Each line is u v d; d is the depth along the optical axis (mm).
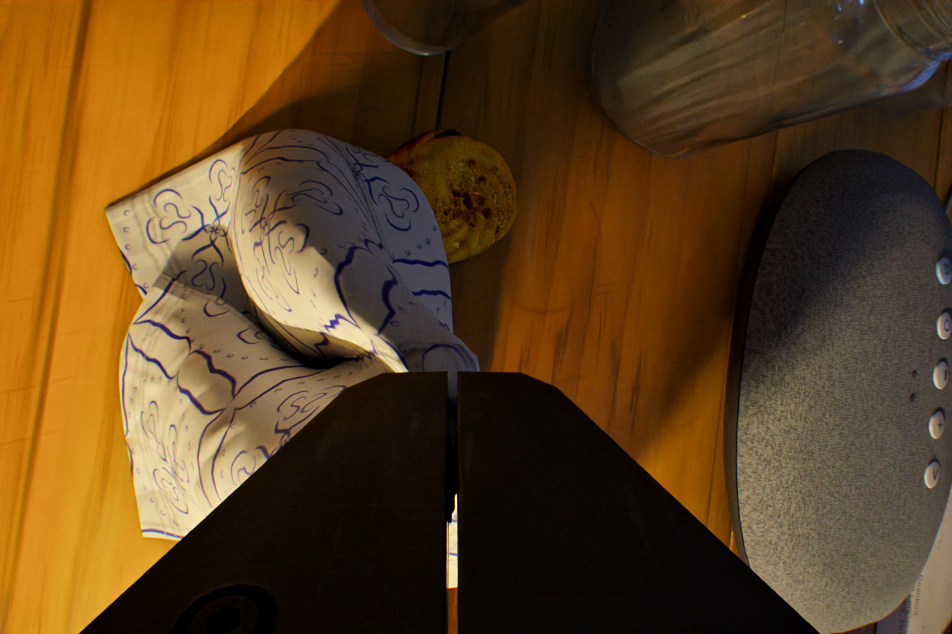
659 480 360
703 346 373
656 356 357
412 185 238
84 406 231
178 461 199
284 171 184
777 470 329
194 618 51
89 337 231
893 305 347
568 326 329
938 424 368
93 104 230
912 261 356
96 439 233
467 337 302
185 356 207
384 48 279
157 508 237
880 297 342
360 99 275
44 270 224
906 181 366
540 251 320
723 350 381
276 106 259
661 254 357
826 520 332
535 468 72
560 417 83
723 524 385
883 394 345
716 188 375
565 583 56
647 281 352
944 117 484
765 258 347
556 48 321
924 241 364
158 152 240
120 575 237
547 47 318
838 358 331
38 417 224
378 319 117
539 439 78
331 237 146
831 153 371
